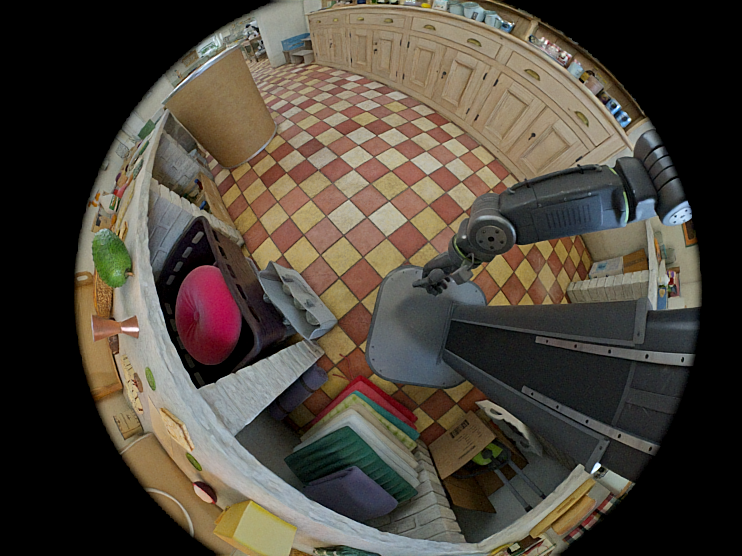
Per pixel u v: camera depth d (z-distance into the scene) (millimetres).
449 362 597
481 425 752
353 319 919
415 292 694
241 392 289
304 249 926
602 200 95
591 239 983
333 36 579
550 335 229
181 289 402
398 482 447
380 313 681
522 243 206
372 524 383
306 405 868
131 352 116
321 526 127
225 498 110
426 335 685
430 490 466
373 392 832
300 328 679
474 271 974
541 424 179
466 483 660
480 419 856
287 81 1032
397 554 121
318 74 1057
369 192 969
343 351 904
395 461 555
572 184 118
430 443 892
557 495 163
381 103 1039
